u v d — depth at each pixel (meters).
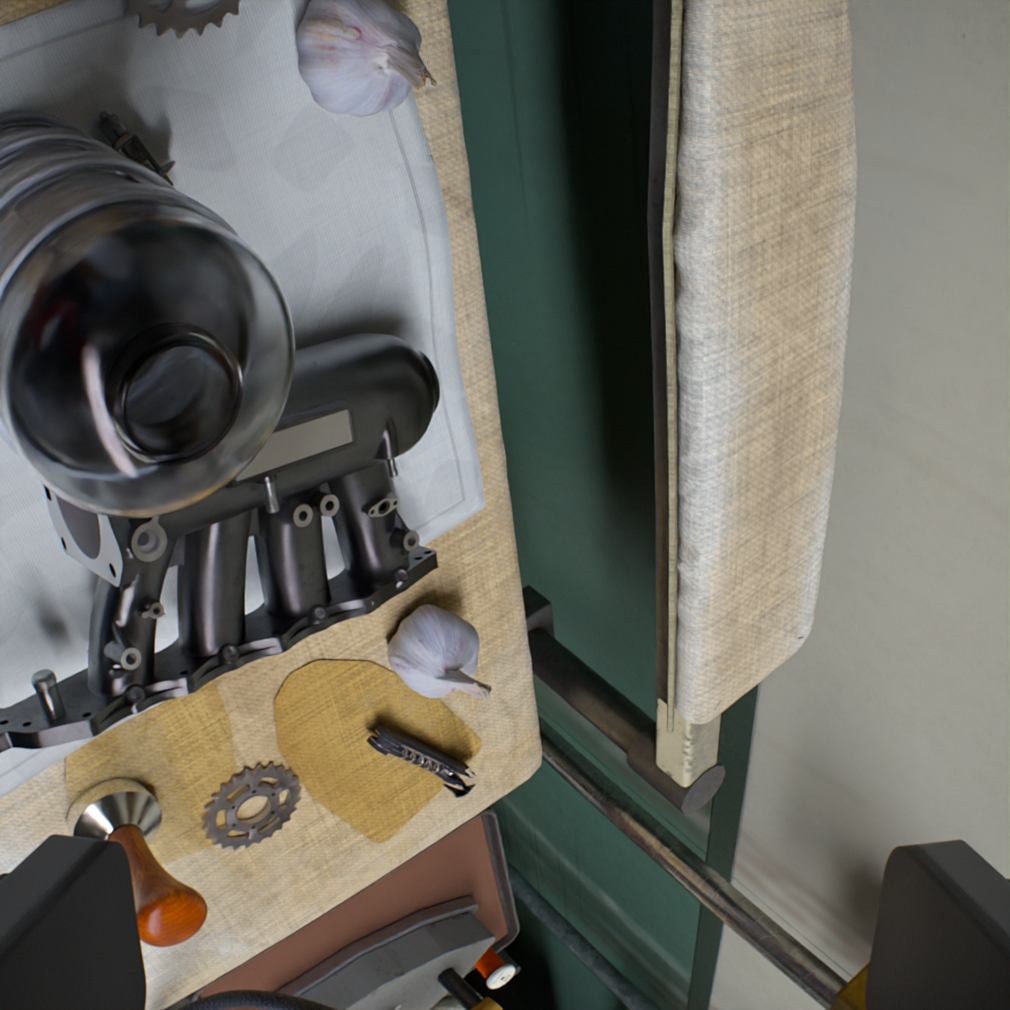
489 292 0.821
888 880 0.093
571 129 0.640
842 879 0.788
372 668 0.636
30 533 0.445
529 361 0.822
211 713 0.569
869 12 0.418
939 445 0.516
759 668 0.579
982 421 0.483
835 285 0.448
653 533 0.791
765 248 0.404
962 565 0.539
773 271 0.414
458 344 0.559
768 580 0.535
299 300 0.483
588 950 1.288
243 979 0.742
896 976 0.087
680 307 0.408
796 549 0.539
